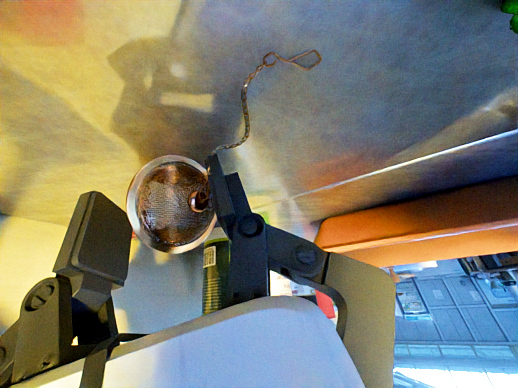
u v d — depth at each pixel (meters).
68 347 0.057
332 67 0.072
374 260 0.319
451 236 0.280
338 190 0.161
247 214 0.073
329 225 0.196
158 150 0.103
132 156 0.106
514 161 0.142
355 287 0.060
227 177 0.095
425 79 0.079
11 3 0.051
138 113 0.083
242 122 0.091
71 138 0.092
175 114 0.084
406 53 0.070
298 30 0.061
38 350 0.055
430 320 5.226
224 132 0.096
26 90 0.071
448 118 0.099
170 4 0.053
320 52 0.067
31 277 0.157
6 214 0.155
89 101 0.076
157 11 0.054
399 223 0.163
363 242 0.155
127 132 0.091
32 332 0.058
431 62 0.073
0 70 0.064
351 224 0.185
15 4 0.051
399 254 0.306
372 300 0.057
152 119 0.086
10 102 0.074
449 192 0.171
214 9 0.055
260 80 0.074
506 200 0.141
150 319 0.229
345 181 0.151
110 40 0.059
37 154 0.099
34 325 0.060
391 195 0.178
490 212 0.138
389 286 0.059
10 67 0.064
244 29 0.060
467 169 0.147
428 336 5.567
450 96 0.087
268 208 0.183
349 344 0.052
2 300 0.141
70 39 0.058
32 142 0.092
